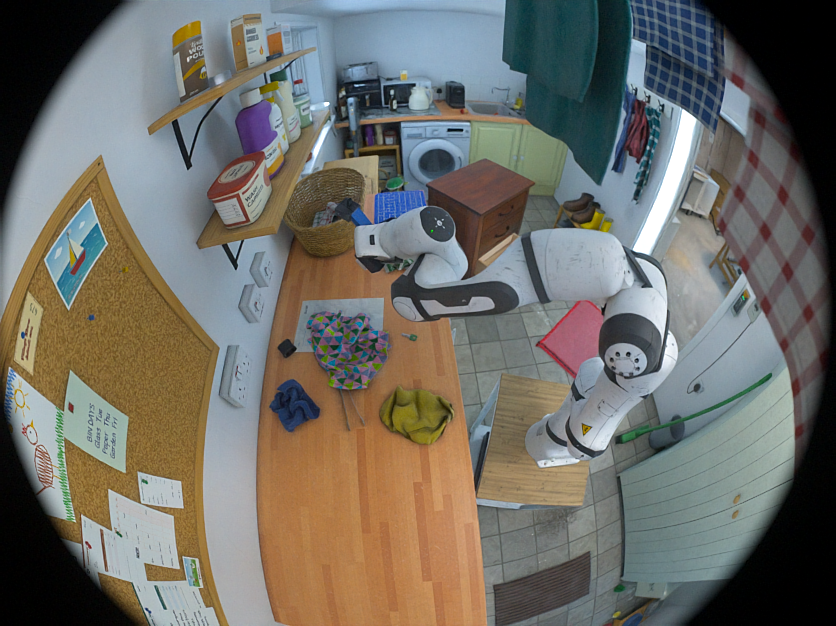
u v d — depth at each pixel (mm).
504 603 935
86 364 203
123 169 278
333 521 641
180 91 304
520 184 1823
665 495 811
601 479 1362
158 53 211
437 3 1185
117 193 279
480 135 2428
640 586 645
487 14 1682
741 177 66
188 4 170
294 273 1169
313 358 944
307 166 1450
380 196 1458
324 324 992
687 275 2340
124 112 214
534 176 2789
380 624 424
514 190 1774
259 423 808
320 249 1162
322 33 1500
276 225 590
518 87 2448
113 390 260
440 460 749
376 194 1471
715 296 2147
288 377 904
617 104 177
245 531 537
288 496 677
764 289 64
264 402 850
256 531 589
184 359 490
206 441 524
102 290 258
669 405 1427
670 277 2319
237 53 450
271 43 625
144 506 227
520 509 1234
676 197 1426
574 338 1975
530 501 746
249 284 832
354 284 1122
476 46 2081
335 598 480
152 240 410
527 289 431
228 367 668
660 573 470
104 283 263
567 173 2645
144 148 324
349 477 722
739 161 1904
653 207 1529
